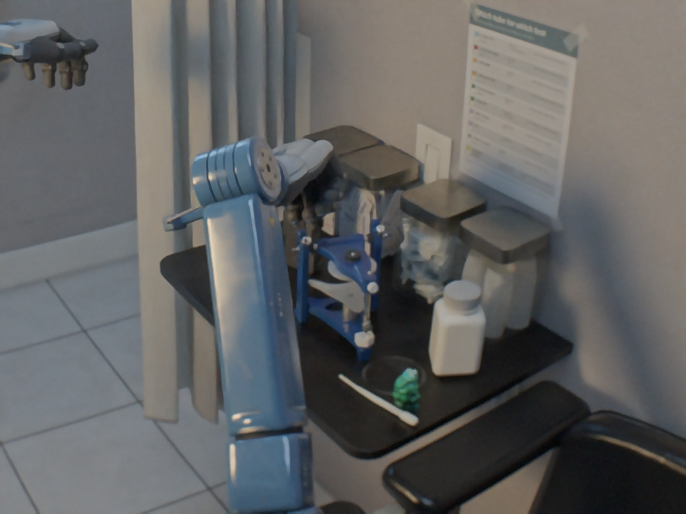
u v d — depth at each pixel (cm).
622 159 107.6
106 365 266.3
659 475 87.3
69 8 300.0
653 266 103.9
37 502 207.4
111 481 215.1
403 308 133.0
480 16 129.2
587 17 110.3
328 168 117.4
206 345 189.8
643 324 105.9
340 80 165.3
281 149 115.7
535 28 119.3
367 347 119.8
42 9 295.8
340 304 131.9
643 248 105.3
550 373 123.3
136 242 332.3
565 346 117.7
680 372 99.8
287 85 183.7
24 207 309.5
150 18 169.4
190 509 203.8
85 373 262.5
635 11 102.7
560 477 100.2
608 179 110.2
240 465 83.1
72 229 320.2
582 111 113.3
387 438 104.3
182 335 203.7
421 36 142.5
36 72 300.0
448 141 139.2
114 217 327.0
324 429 108.7
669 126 99.8
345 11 160.5
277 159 106.8
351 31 159.8
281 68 178.1
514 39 123.4
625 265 108.5
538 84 120.2
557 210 119.6
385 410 109.8
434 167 143.0
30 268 314.6
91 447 228.7
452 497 94.3
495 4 126.0
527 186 124.6
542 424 104.0
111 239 327.0
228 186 97.2
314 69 172.6
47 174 310.6
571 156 116.1
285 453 82.1
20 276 313.5
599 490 94.9
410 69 146.3
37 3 294.5
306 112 177.0
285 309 92.5
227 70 173.8
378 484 170.9
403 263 137.4
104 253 327.1
